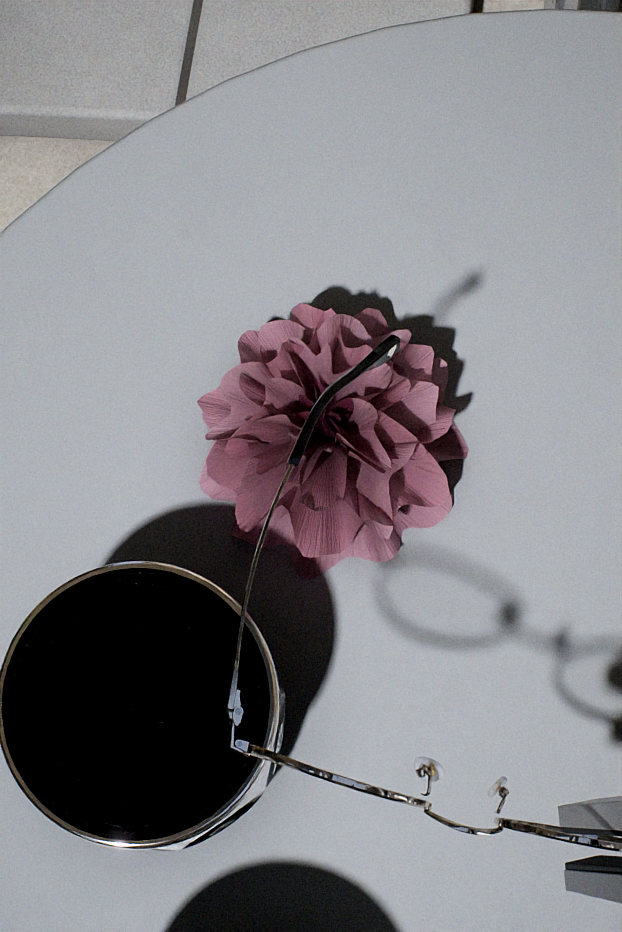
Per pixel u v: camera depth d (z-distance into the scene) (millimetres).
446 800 524
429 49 603
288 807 527
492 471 554
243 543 554
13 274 590
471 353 567
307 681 539
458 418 561
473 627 540
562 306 570
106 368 576
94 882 525
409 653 539
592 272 572
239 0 1409
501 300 572
